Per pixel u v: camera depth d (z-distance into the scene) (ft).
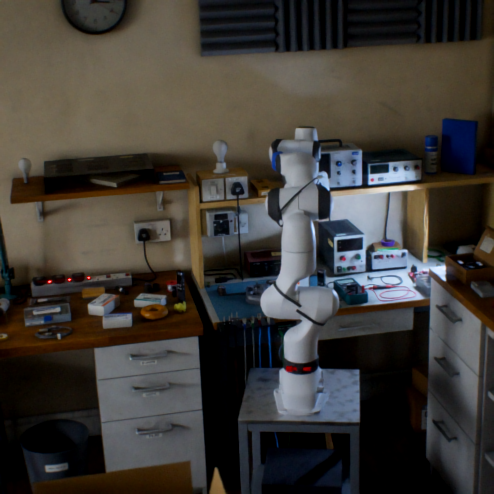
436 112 13.324
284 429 10.020
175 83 12.459
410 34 12.815
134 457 11.733
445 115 13.366
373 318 11.887
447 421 11.432
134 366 11.350
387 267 12.874
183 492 6.413
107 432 11.551
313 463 10.897
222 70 12.530
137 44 12.204
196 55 12.400
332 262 12.812
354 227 12.990
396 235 13.795
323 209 9.937
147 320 11.563
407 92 13.145
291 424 9.986
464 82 13.269
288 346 10.234
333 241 12.661
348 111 13.059
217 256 13.335
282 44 12.435
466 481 11.027
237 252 13.377
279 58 12.634
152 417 11.611
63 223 12.741
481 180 12.831
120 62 12.232
